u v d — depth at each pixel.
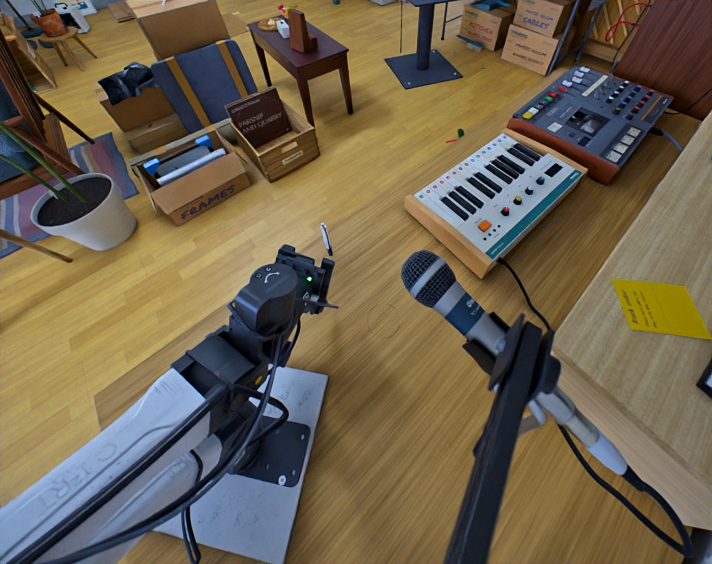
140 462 0.256
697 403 0.387
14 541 0.215
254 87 2.189
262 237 1.592
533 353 0.201
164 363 0.571
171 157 1.615
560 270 0.677
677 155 0.905
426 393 0.534
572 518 0.434
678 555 0.411
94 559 0.268
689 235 0.545
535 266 0.685
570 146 0.845
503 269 0.681
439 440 0.492
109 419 0.518
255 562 0.413
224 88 2.067
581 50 2.635
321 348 0.583
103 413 0.523
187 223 1.658
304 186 1.817
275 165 1.774
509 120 0.947
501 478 0.154
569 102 0.975
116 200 1.476
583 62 2.712
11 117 1.370
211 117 2.084
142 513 0.301
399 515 0.439
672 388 0.398
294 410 0.514
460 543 0.139
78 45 3.111
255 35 2.168
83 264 1.509
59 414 1.117
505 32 2.811
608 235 0.733
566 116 0.928
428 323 0.609
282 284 0.389
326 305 0.469
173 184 1.496
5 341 1.283
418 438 0.495
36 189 1.831
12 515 0.225
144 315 1.343
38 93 2.517
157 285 1.432
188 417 0.290
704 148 0.689
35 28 3.341
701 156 0.673
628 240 0.540
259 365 0.370
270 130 2.023
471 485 0.166
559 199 0.756
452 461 0.476
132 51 3.003
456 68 2.682
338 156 1.980
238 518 0.434
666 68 1.026
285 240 1.578
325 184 1.825
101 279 1.456
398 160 1.947
